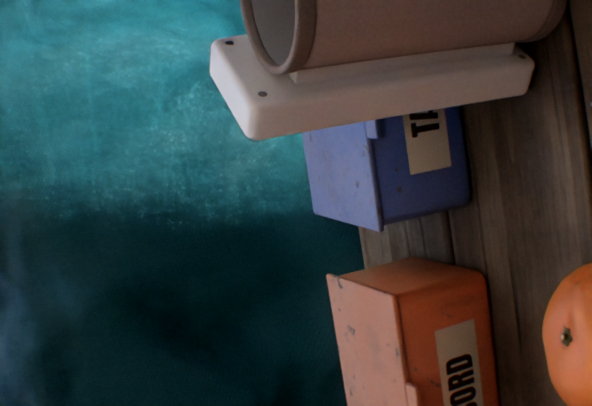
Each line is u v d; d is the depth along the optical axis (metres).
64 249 0.693
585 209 0.349
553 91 0.353
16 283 0.726
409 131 0.418
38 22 0.703
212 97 0.723
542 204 0.379
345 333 0.491
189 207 0.716
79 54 0.677
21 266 0.704
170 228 0.708
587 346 0.294
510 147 0.396
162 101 0.708
